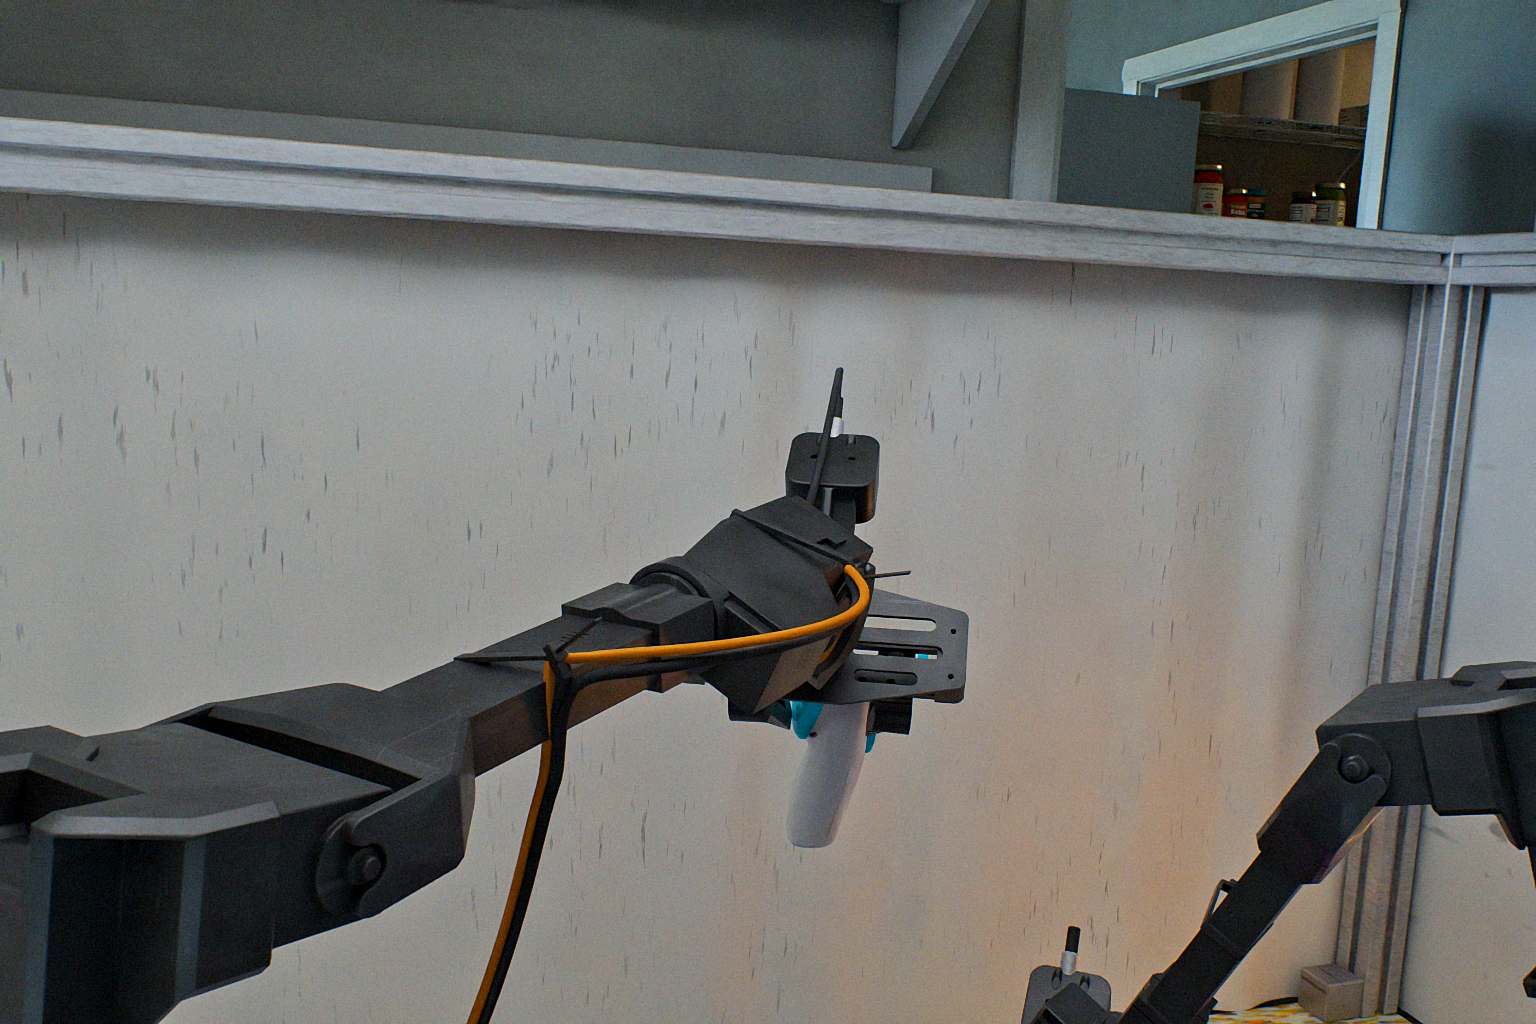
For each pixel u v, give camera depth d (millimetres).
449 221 928
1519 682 569
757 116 1583
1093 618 1141
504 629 982
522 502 972
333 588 936
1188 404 1135
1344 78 4303
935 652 721
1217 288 1128
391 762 378
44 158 810
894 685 697
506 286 946
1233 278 1134
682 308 989
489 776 996
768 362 1014
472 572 969
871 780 1097
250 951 322
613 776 1027
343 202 859
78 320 865
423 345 935
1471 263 1135
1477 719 517
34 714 893
